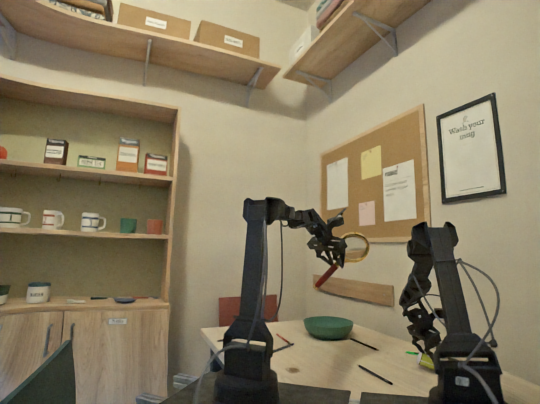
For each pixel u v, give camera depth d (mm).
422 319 926
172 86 1940
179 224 1851
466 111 1163
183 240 1849
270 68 1948
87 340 1292
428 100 1342
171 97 1929
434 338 881
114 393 1306
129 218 1577
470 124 1145
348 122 1862
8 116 1522
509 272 975
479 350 513
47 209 1544
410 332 974
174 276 1801
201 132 1981
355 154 1751
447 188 1220
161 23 1680
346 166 1816
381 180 1548
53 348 1236
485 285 1047
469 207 1134
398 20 1488
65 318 1268
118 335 1350
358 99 1793
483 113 1097
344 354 1114
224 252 1943
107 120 1728
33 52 1629
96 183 1665
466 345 522
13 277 1446
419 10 1407
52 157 1442
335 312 1824
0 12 1520
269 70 1970
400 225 1413
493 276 1024
